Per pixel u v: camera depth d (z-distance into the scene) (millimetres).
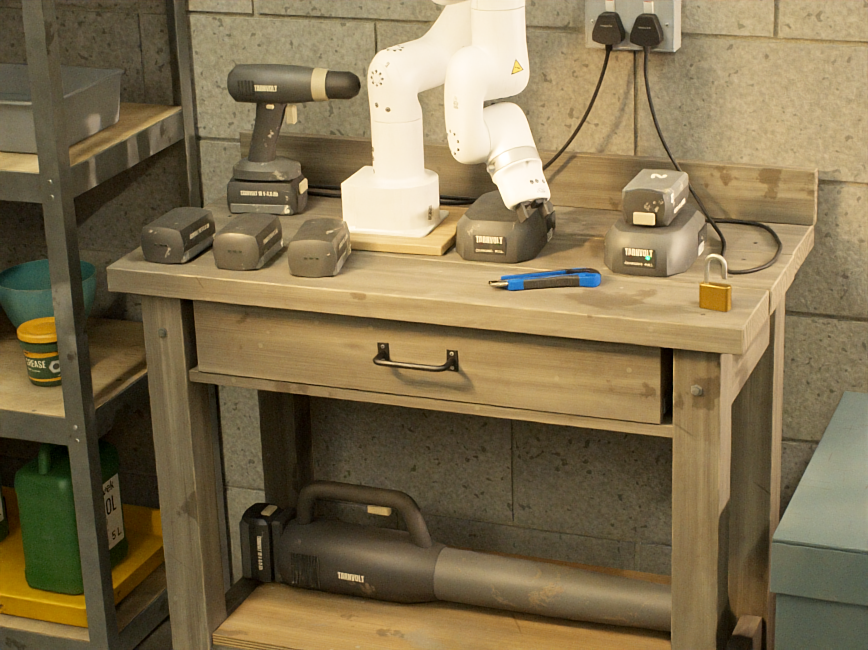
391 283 2976
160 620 3601
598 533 3539
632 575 3452
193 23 3489
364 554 3348
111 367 3501
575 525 3551
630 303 2859
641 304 2853
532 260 3054
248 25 3451
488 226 3038
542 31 3267
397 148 3117
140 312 3733
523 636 3266
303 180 3322
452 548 3355
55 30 3083
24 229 3765
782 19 3112
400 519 3688
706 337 2772
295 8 3408
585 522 3541
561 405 2929
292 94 3242
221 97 3518
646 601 3203
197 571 3266
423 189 3130
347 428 3655
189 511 3231
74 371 3251
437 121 3384
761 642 3358
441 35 3147
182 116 3499
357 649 3245
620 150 3283
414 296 2919
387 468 3653
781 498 3389
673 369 2839
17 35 3626
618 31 3148
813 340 3273
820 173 3173
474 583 3295
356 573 3351
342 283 2984
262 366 3094
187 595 3290
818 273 3231
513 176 2960
